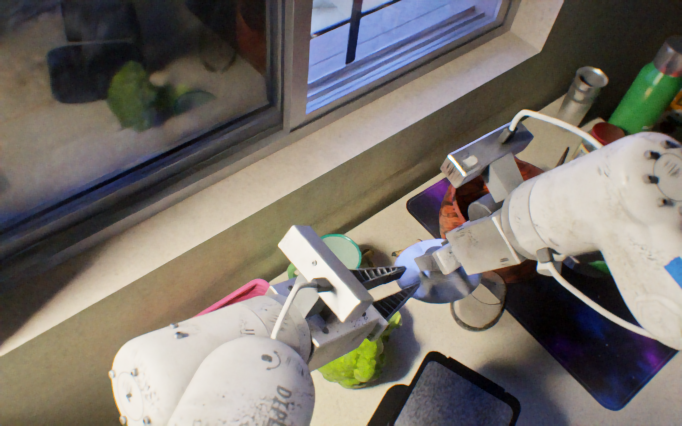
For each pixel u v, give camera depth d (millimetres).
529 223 467
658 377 985
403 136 1045
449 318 1023
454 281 678
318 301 469
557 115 1338
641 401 956
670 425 935
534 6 1156
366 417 905
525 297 1060
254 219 899
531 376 968
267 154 954
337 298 448
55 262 797
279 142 953
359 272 605
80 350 829
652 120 1195
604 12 1284
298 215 986
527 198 470
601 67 1549
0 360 726
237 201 896
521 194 482
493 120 1288
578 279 1093
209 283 944
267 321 454
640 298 398
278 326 410
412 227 1140
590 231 416
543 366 981
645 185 372
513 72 1177
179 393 382
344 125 1017
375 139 1002
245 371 330
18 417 842
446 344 992
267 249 996
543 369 977
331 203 1038
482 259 548
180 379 385
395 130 1019
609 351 1006
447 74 1126
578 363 987
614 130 1164
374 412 900
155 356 386
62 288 783
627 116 1210
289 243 476
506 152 519
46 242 800
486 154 513
